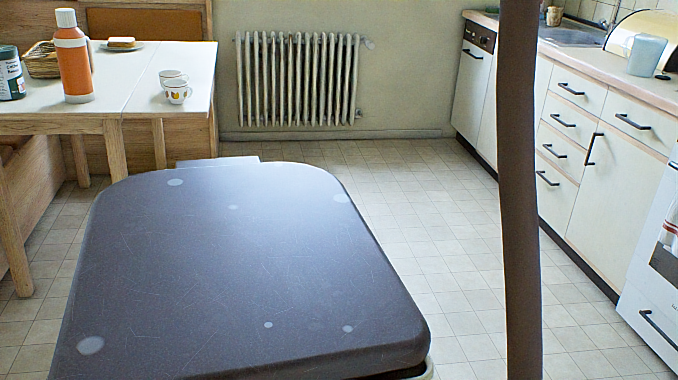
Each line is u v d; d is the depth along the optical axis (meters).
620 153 1.992
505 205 0.068
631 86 1.895
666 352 1.787
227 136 3.420
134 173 2.960
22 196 2.249
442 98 3.563
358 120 3.535
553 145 2.420
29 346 1.778
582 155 2.216
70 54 1.656
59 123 1.733
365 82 3.421
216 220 0.351
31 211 2.338
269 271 0.305
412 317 0.277
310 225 0.352
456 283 2.210
